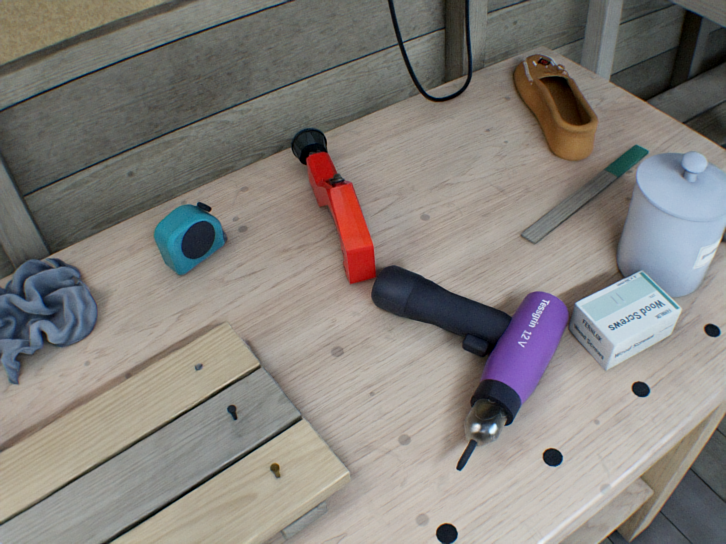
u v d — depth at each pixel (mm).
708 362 614
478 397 567
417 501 542
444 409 604
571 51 1219
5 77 682
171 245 712
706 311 658
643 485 1193
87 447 555
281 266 750
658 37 1358
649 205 619
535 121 920
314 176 787
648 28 1317
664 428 569
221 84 852
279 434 555
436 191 824
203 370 607
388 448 580
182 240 718
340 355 656
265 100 907
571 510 524
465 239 760
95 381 653
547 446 568
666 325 618
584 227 760
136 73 774
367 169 865
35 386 652
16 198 729
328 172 785
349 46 931
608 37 1094
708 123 1306
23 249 773
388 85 1017
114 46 737
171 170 888
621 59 1328
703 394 589
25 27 605
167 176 890
